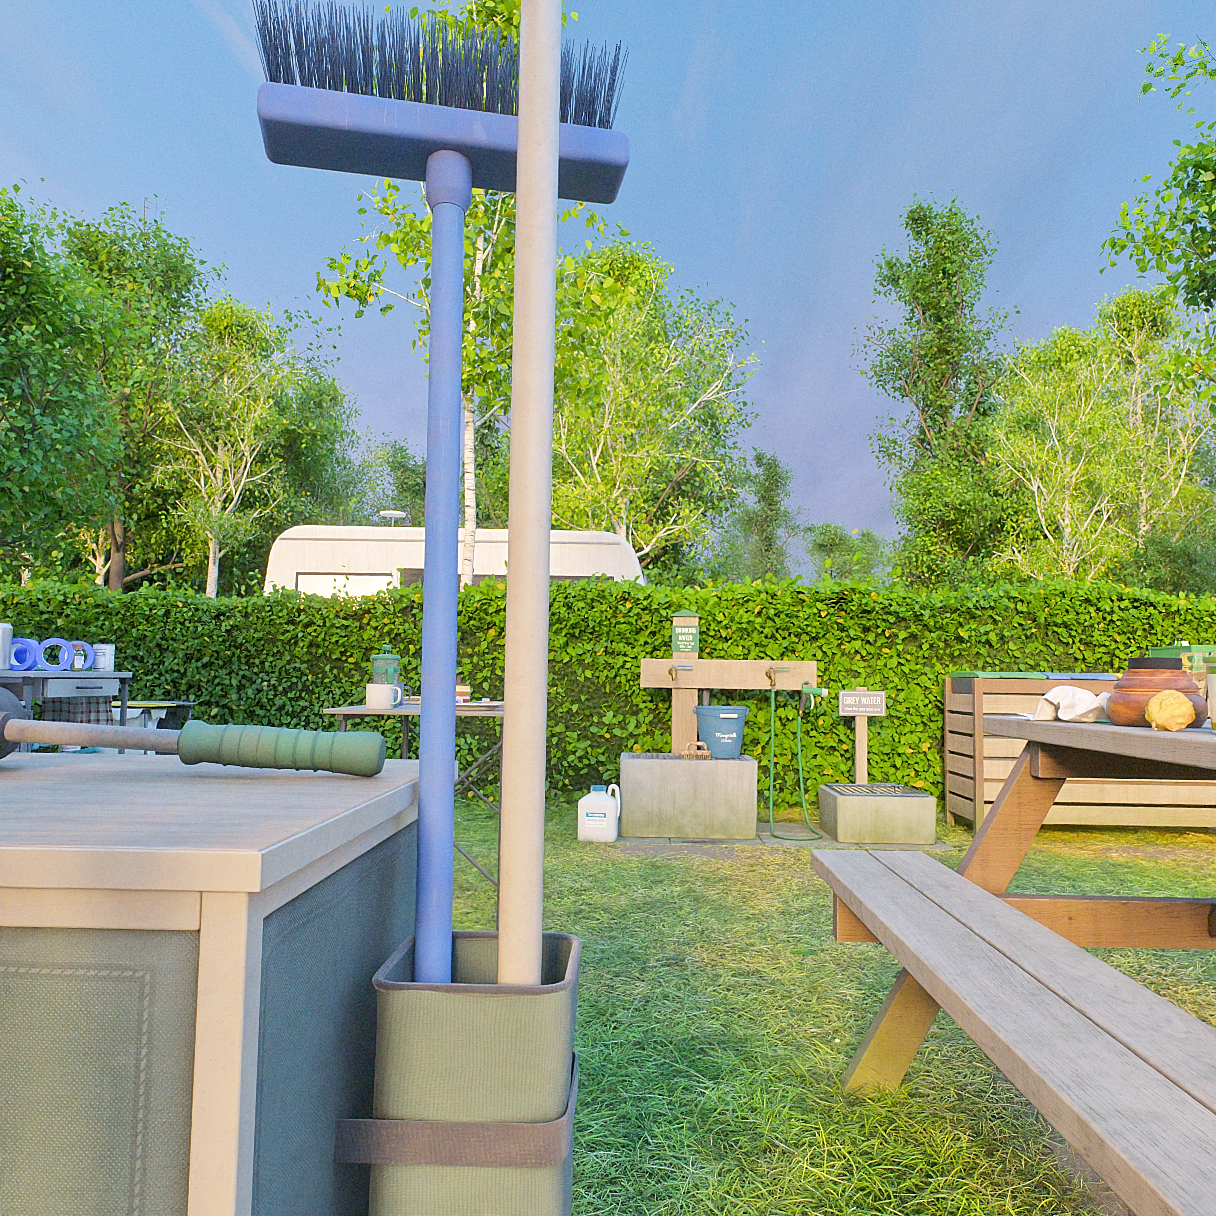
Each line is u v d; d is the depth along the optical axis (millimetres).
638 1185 1476
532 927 533
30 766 671
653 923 3107
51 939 381
